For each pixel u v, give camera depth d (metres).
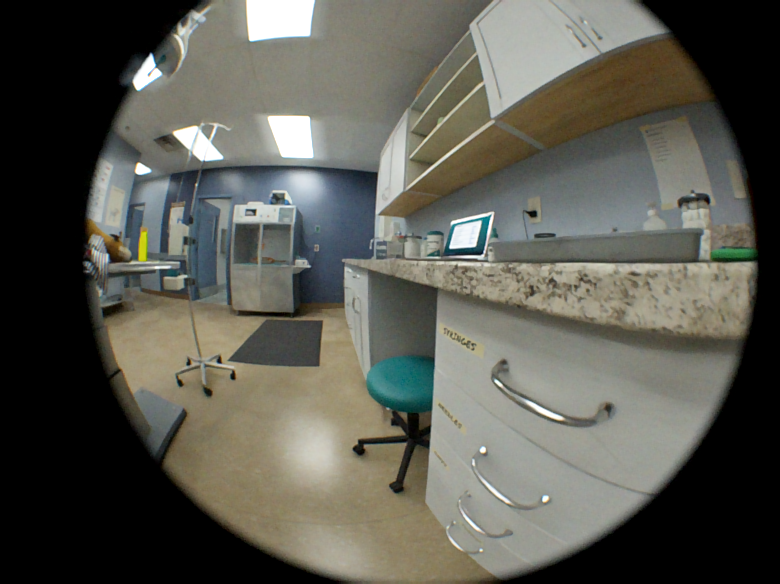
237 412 0.629
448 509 0.227
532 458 0.129
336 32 0.857
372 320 0.998
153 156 1.060
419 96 1.268
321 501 0.306
